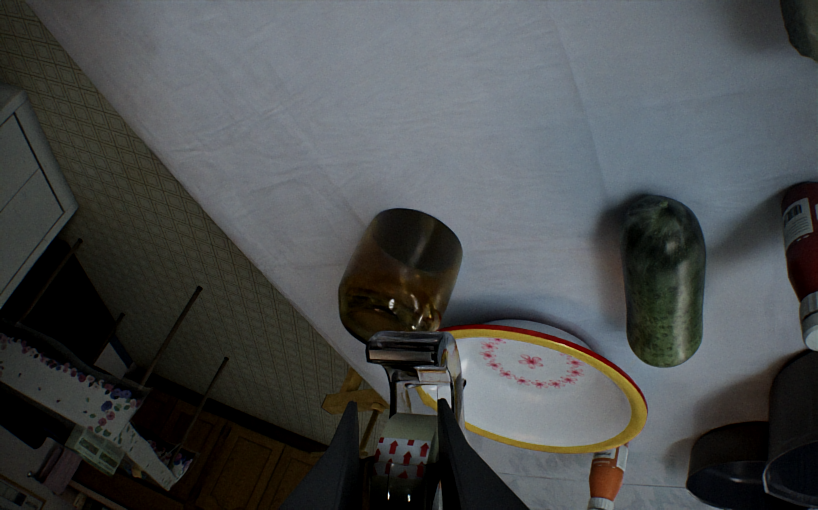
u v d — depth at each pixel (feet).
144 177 6.180
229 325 8.534
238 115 1.342
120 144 5.834
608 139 1.075
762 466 1.863
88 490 10.093
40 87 5.484
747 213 1.089
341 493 0.521
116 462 7.602
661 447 1.981
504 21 0.955
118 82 1.374
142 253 7.670
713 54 0.868
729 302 1.302
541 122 1.097
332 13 1.045
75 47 1.316
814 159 0.939
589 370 1.683
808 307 0.844
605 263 1.343
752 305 1.283
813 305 0.837
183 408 11.447
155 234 7.117
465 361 1.832
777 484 1.423
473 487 0.524
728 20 0.814
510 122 1.121
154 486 10.507
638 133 1.041
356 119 1.241
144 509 10.154
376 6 1.006
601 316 1.503
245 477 10.853
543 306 1.549
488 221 1.362
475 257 1.480
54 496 10.032
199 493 10.512
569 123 1.077
